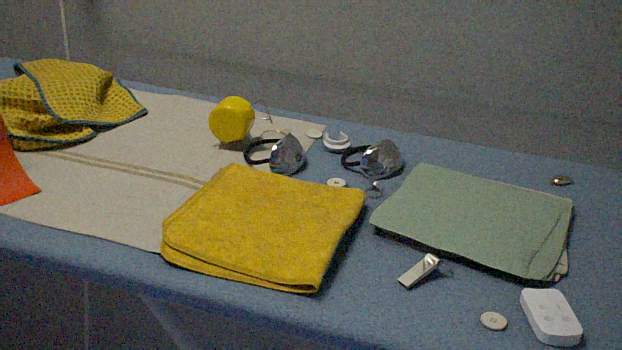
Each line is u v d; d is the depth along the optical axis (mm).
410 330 561
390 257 644
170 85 1040
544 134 888
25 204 695
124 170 760
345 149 822
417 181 737
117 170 759
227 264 612
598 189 768
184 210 668
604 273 638
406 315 576
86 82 858
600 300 605
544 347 552
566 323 559
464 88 894
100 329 1344
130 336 1326
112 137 826
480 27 854
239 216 664
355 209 681
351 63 929
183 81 1029
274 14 934
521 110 883
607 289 619
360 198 698
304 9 917
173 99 923
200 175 756
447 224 670
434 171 759
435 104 916
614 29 808
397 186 756
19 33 1088
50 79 851
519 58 855
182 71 1022
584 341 561
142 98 924
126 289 622
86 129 819
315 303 584
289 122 881
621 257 661
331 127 876
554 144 889
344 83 945
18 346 1449
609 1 797
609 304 601
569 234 690
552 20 824
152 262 624
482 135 915
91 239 650
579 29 819
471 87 890
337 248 653
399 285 609
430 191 720
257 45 963
